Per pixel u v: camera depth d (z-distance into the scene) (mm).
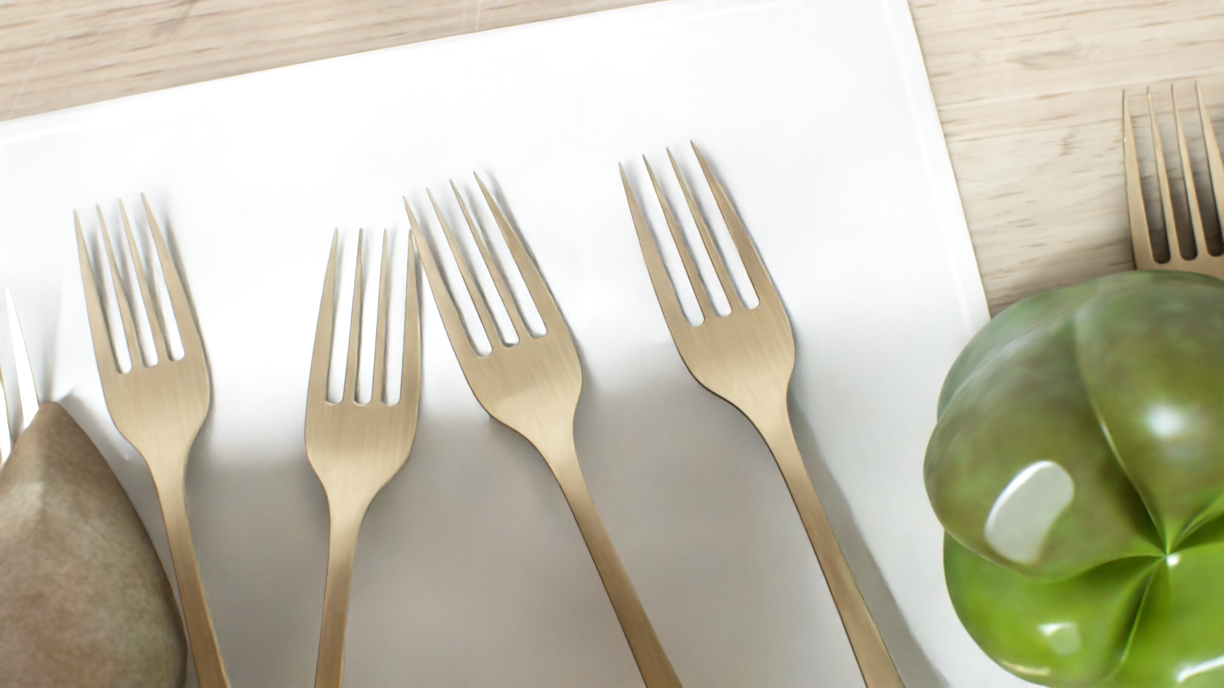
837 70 410
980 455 298
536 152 411
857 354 398
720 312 401
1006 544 296
